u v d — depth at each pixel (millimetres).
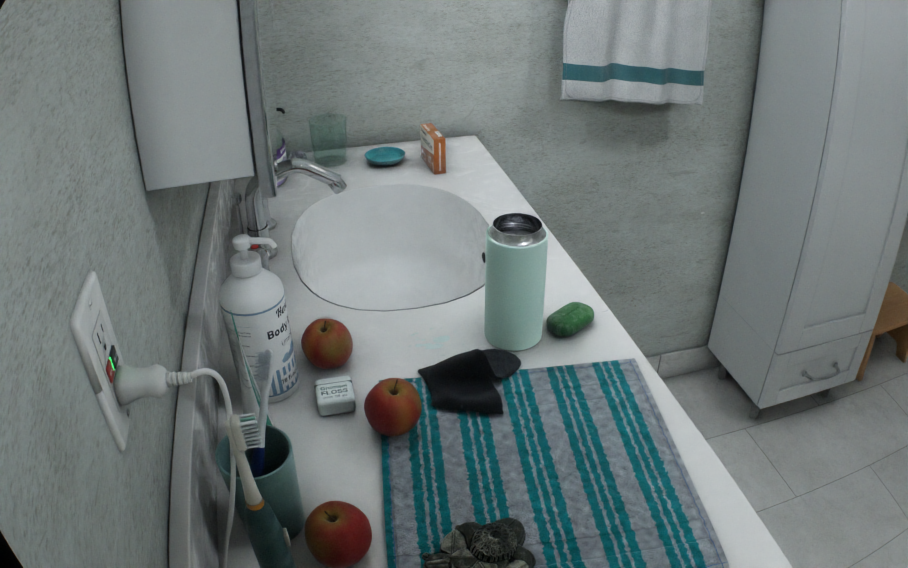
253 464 616
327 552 573
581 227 1795
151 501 487
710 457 722
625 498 673
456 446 741
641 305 1985
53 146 371
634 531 635
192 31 570
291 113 1456
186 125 613
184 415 635
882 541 1489
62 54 381
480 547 576
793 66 1523
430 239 1374
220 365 861
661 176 1777
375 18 1397
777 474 1774
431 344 904
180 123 610
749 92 1713
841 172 1502
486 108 1565
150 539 455
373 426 735
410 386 745
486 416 782
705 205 1862
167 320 675
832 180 1507
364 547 591
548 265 1078
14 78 291
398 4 1393
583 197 1750
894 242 1687
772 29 1570
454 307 979
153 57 571
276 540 461
